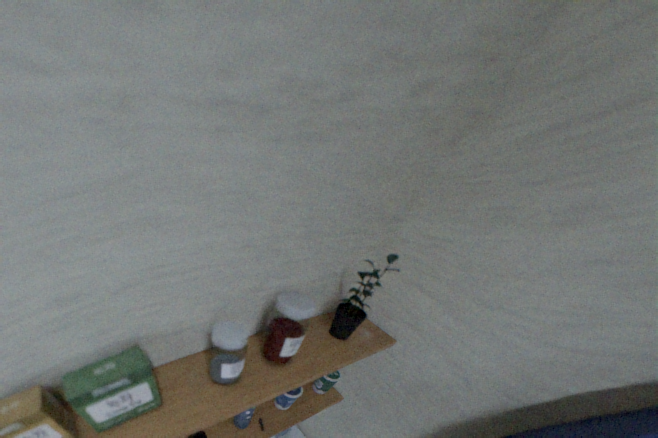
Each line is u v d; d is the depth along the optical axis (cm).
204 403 44.0
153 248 29.1
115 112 16.5
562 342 31.9
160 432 40.8
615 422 28.9
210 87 17.6
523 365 35.4
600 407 31.8
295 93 20.2
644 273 27.6
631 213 27.3
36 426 31.7
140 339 42.2
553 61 28.6
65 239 23.2
